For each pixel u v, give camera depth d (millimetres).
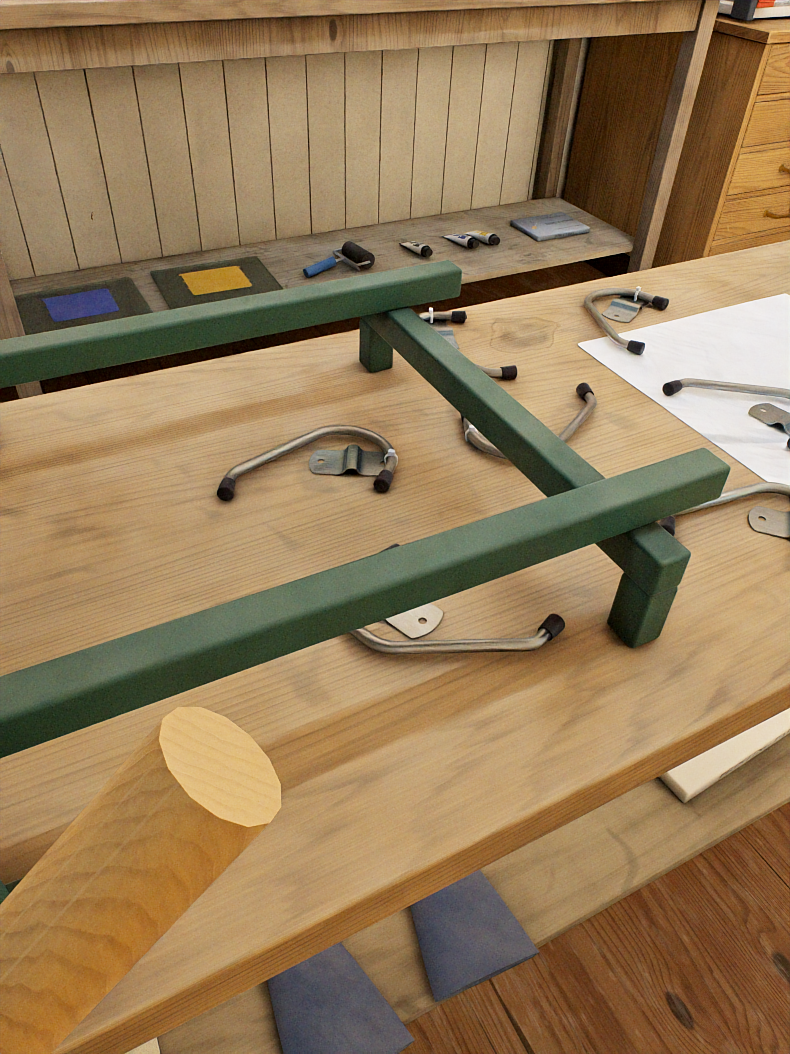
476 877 892
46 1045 151
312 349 737
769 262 936
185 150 2156
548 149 2619
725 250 2369
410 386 693
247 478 585
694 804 987
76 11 1357
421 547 391
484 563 395
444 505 569
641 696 445
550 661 462
